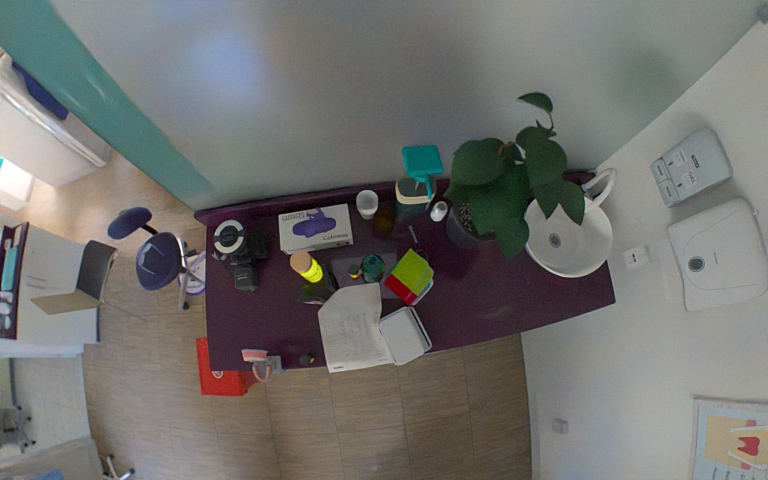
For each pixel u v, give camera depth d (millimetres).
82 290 1373
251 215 976
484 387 1687
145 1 232
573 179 991
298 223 948
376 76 497
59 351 1378
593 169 965
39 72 227
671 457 495
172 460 1471
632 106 558
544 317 914
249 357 689
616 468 760
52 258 1287
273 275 953
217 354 873
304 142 674
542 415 1472
